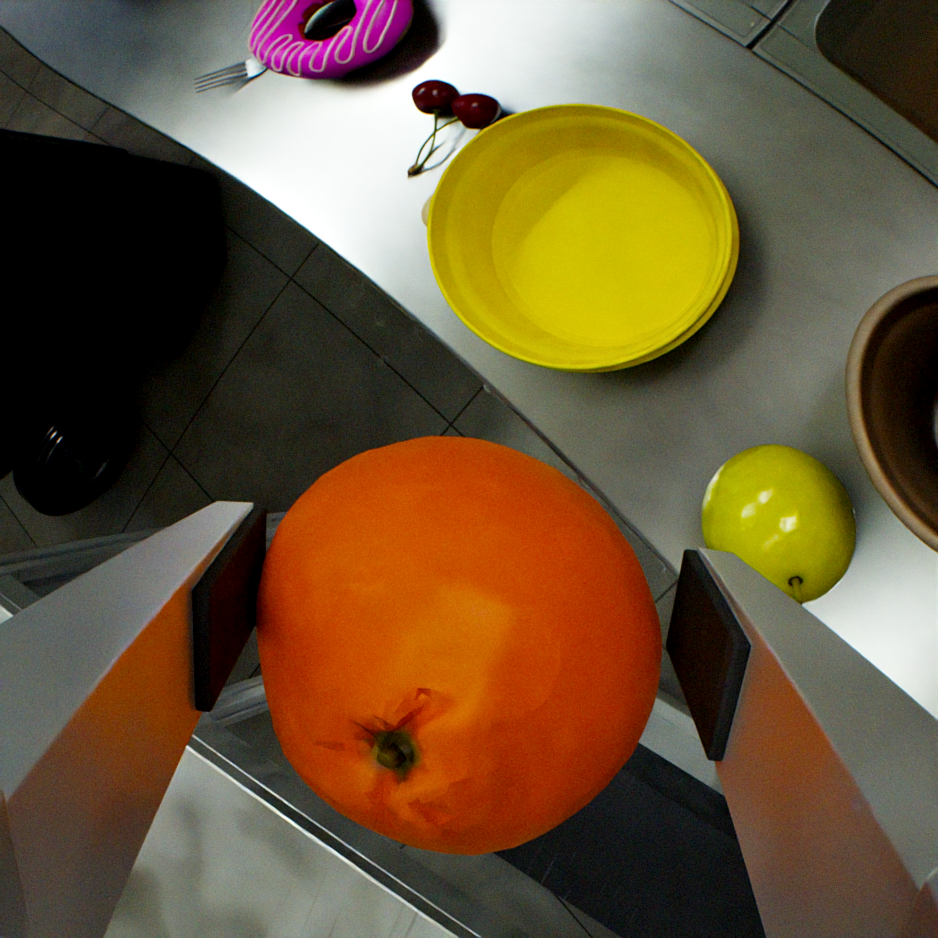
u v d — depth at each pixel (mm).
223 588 111
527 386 436
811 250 347
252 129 451
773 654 97
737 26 305
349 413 1457
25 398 1312
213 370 1552
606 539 121
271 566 124
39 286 1149
